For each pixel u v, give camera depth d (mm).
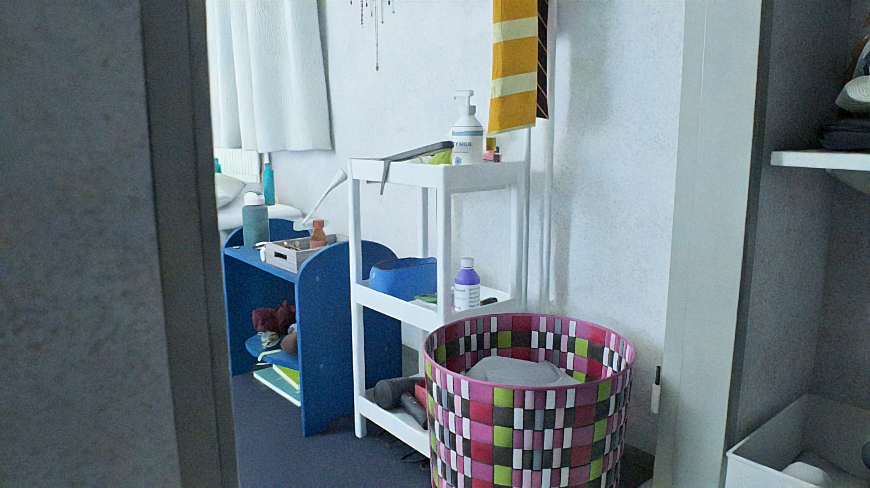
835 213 1083
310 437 1590
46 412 350
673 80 1128
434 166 1218
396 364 1744
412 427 1398
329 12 2030
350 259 1508
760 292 937
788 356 1051
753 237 892
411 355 1871
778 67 872
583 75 1282
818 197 1036
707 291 926
